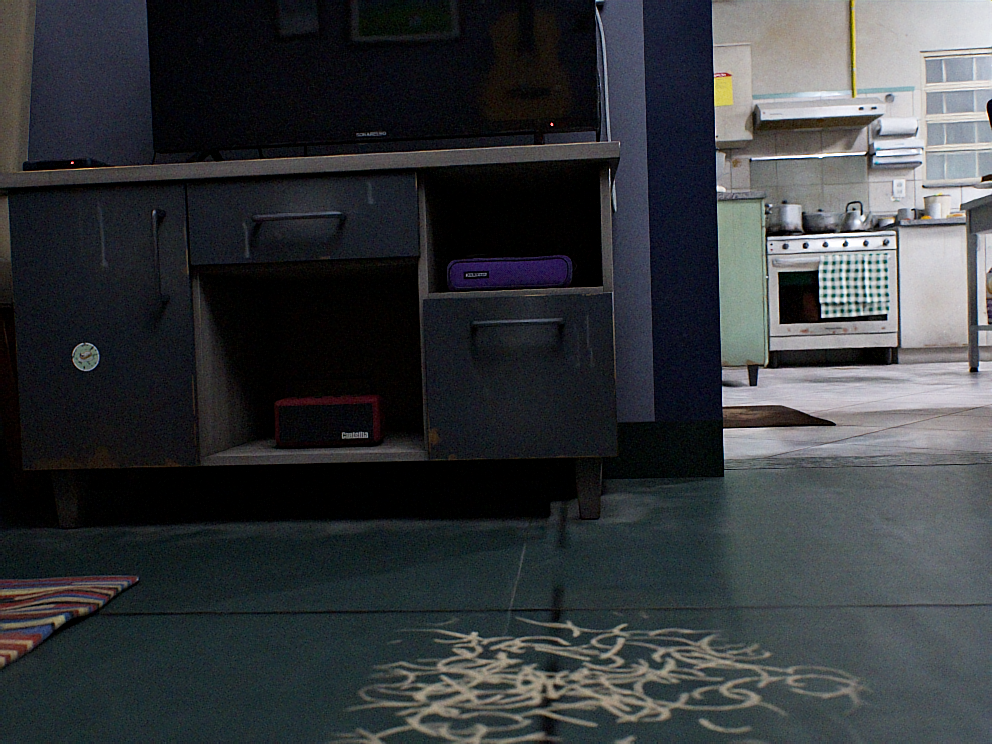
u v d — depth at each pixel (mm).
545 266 1488
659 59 1823
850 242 5930
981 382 4157
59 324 1484
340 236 1442
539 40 1527
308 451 1507
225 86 1572
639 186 1835
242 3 1564
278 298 1817
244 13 1565
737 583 1085
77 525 1545
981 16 6372
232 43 1568
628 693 771
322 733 714
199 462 1483
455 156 1414
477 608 1022
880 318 5925
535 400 1426
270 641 935
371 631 955
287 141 1567
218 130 1576
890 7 6418
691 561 1193
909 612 956
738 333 4388
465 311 1430
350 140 1560
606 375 1416
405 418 1805
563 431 1425
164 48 1578
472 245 1782
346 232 1441
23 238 1483
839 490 1652
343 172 1435
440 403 1438
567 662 847
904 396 3563
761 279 4371
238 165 1442
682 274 1835
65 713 770
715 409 1839
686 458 1847
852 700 741
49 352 1487
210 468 1927
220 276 1571
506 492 1750
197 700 788
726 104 6237
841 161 6483
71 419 1488
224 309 1584
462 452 1438
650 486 1761
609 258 1426
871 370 5418
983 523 1352
